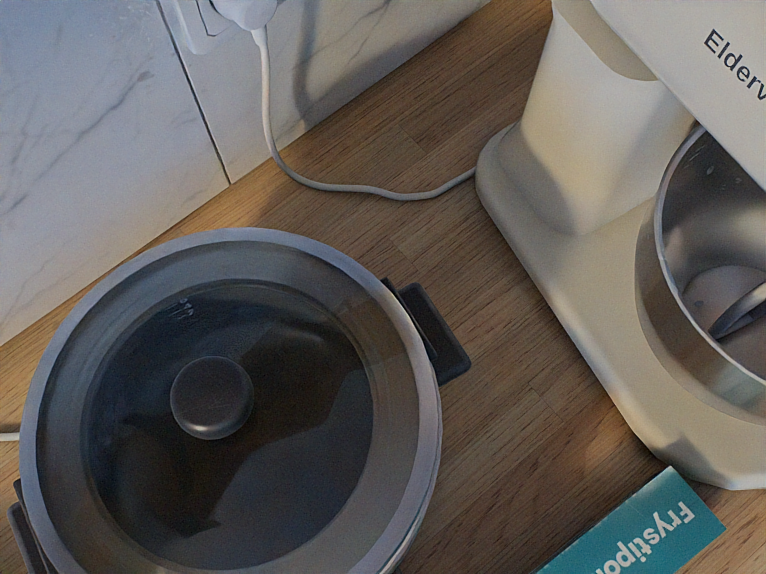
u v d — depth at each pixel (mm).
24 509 451
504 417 637
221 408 408
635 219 655
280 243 496
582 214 635
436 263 689
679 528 552
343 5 635
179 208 697
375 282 486
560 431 631
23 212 571
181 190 678
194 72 579
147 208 666
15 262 607
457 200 710
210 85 601
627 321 624
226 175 710
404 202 712
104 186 608
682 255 612
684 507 556
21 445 460
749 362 597
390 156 730
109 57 515
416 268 688
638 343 617
